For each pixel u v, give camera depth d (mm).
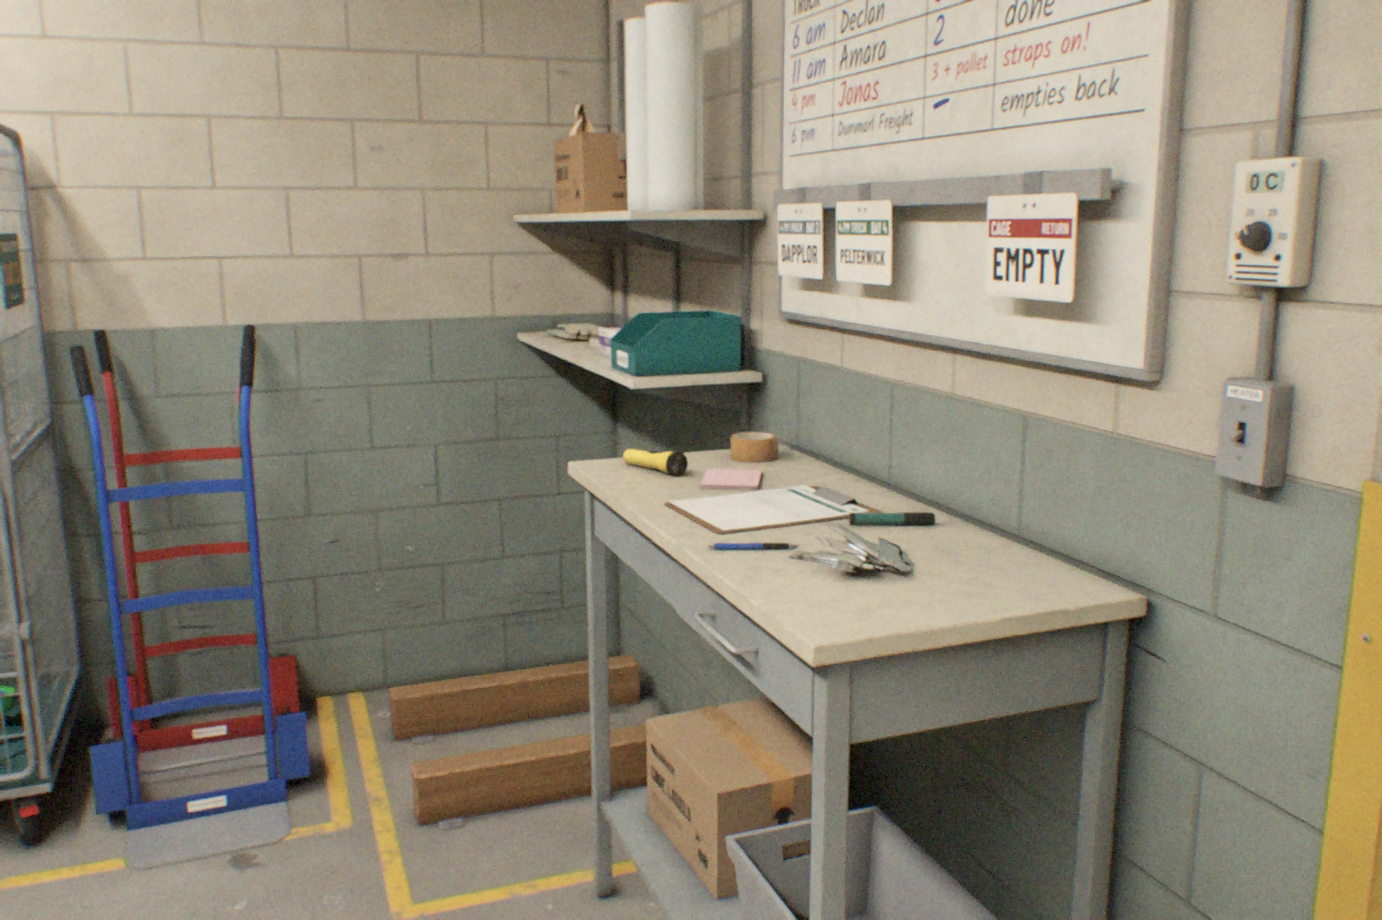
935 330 1944
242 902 2557
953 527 1873
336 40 3339
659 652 3586
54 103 3119
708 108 2879
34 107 3104
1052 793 1766
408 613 3726
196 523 3447
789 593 1543
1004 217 1658
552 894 2585
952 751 2027
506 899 2566
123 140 3194
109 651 3426
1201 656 1456
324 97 3356
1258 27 1303
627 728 3126
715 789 2118
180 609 3475
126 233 3239
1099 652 1546
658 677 3614
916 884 1944
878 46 2050
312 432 3517
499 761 2937
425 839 2819
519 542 3815
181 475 3407
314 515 3565
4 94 3074
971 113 1802
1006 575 1616
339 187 3416
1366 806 1239
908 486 2103
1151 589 1532
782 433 2605
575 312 3739
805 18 2307
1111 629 1535
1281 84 1259
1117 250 1518
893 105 2017
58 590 3346
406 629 3734
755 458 2387
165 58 3193
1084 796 1606
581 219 2845
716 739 2325
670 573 1950
